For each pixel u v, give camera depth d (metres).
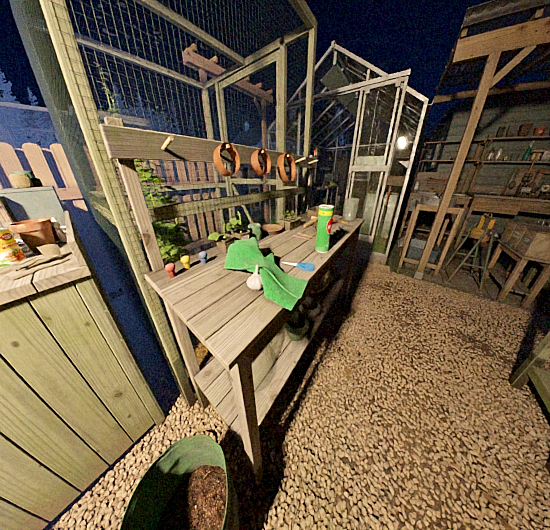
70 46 0.374
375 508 0.650
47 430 0.529
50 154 1.300
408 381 1.081
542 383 0.839
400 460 0.766
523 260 1.554
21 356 0.455
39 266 0.502
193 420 0.918
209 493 0.591
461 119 2.856
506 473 0.715
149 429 0.871
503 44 1.263
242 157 0.797
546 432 0.809
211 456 0.639
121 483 0.703
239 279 0.574
